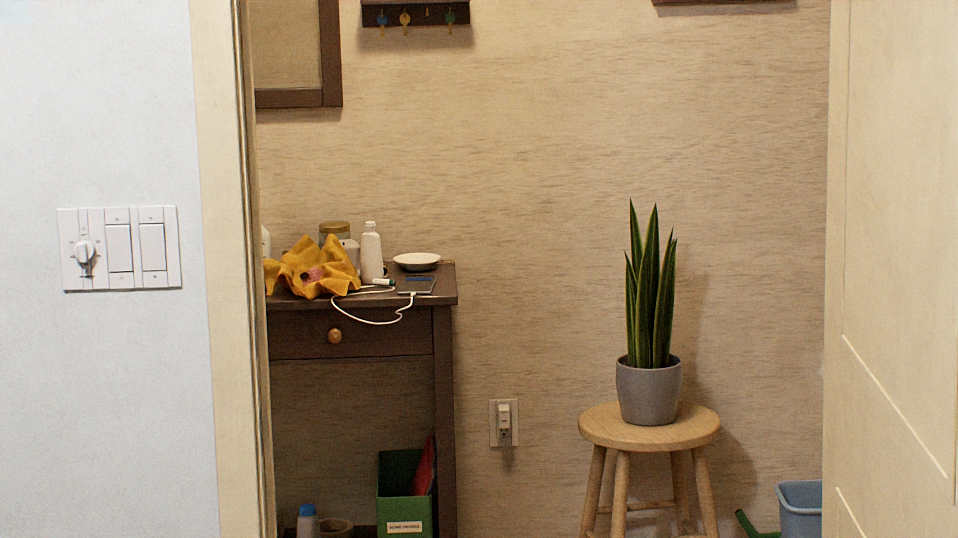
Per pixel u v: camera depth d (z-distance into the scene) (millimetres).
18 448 2603
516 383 4300
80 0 2467
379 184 4182
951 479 1892
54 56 2483
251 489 2617
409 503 3996
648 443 3978
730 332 4291
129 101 2500
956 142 1850
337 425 4307
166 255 2545
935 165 1937
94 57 2485
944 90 1894
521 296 4253
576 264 4241
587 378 4304
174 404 2598
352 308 3879
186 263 2553
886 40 2159
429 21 4089
